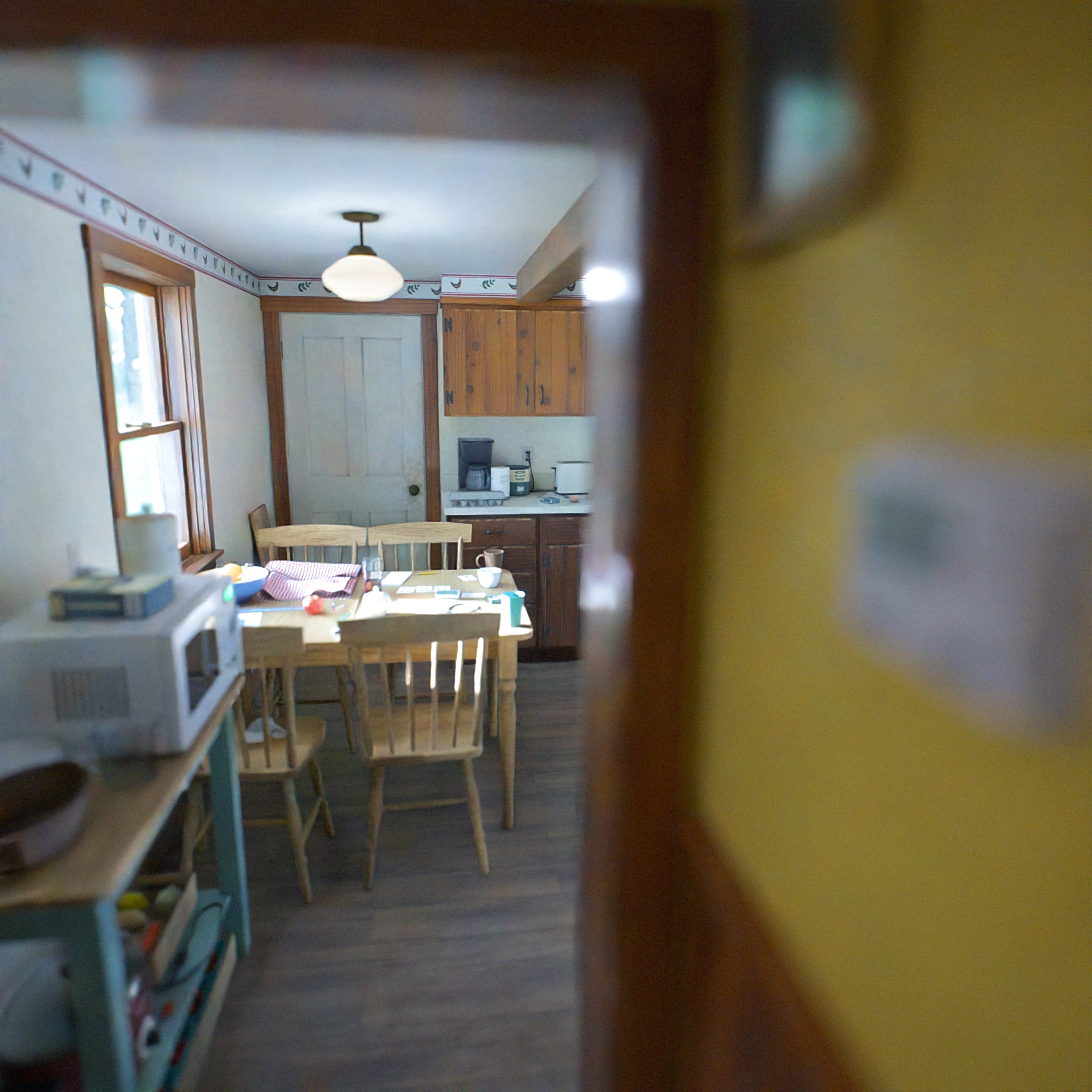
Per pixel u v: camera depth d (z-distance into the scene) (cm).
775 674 60.1
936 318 40.0
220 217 274.6
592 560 87.3
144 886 244.9
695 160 65.0
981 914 37.6
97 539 219.8
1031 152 33.4
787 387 57.0
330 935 226.4
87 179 218.3
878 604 40.9
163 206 257.2
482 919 233.5
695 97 64.0
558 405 438.3
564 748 341.4
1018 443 34.6
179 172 213.7
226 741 204.8
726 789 71.0
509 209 258.0
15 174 180.3
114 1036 130.5
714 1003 70.6
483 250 342.4
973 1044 38.4
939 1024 41.0
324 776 316.1
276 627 214.3
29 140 185.3
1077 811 31.8
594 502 85.5
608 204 75.6
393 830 278.9
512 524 417.9
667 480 70.2
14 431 177.6
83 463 212.1
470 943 223.6
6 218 176.2
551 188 228.9
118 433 231.5
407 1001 202.7
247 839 272.9
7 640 153.8
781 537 58.5
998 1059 36.7
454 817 287.4
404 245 330.7
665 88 63.5
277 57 59.5
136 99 67.3
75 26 56.7
